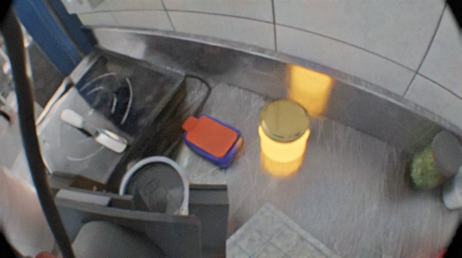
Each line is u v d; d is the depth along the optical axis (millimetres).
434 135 219
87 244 84
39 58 1229
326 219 272
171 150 369
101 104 380
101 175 300
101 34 510
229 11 291
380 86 253
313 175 309
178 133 388
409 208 242
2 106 1960
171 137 386
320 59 281
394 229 235
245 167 335
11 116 2208
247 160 340
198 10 317
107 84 406
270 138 275
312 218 277
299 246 258
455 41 124
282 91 355
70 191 112
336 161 311
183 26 369
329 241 255
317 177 306
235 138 328
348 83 262
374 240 237
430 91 197
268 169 327
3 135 2041
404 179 267
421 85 202
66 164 325
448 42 133
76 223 102
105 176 298
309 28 249
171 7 337
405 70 206
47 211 53
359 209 267
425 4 125
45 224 302
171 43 396
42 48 1114
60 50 1268
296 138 265
